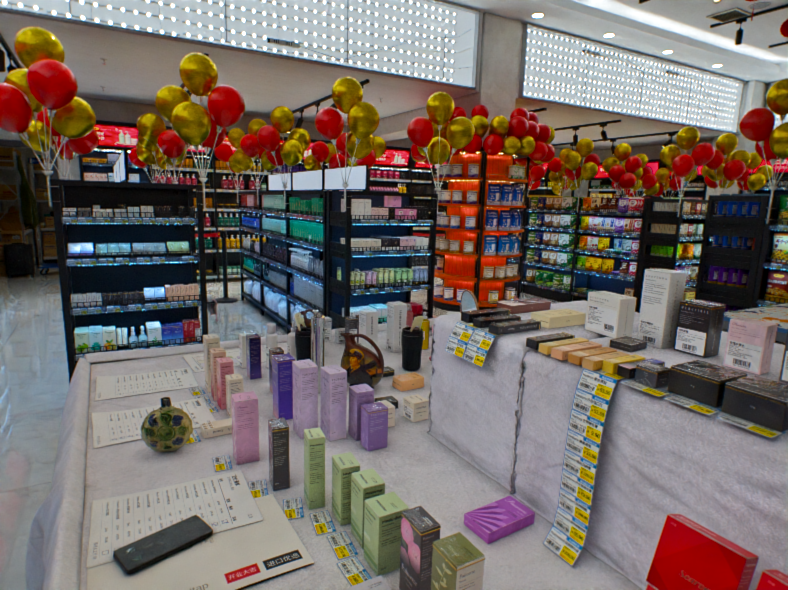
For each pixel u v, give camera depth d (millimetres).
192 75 3013
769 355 921
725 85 8602
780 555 669
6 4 3879
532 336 1140
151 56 5007
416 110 7430
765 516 680
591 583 859
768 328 899
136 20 4308
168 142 4109
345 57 5261
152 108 7700
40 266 8348
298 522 998
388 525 850
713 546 643
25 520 2161
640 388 825
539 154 5961
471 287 6547
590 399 895
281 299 5879
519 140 5862
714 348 1019
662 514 815
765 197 3705
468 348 1178
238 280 8485
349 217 3733
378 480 929
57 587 778
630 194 9298
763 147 3701
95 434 1331
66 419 1475
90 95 7120
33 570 1273
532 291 7876
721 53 7354
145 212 3073
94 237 3287
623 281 6853
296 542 934
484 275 6377
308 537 954
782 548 665
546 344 1010
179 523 963
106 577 838
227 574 849
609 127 8643
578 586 851
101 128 7034
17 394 3490
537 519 1029
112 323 3425
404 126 7748
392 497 893
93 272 3318
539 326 1199
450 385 1300
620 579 869
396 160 9428
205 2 4540
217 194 8347
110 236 3330
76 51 4906
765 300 3756
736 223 3885
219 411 1500
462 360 1246
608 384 874
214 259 8503
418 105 7160
